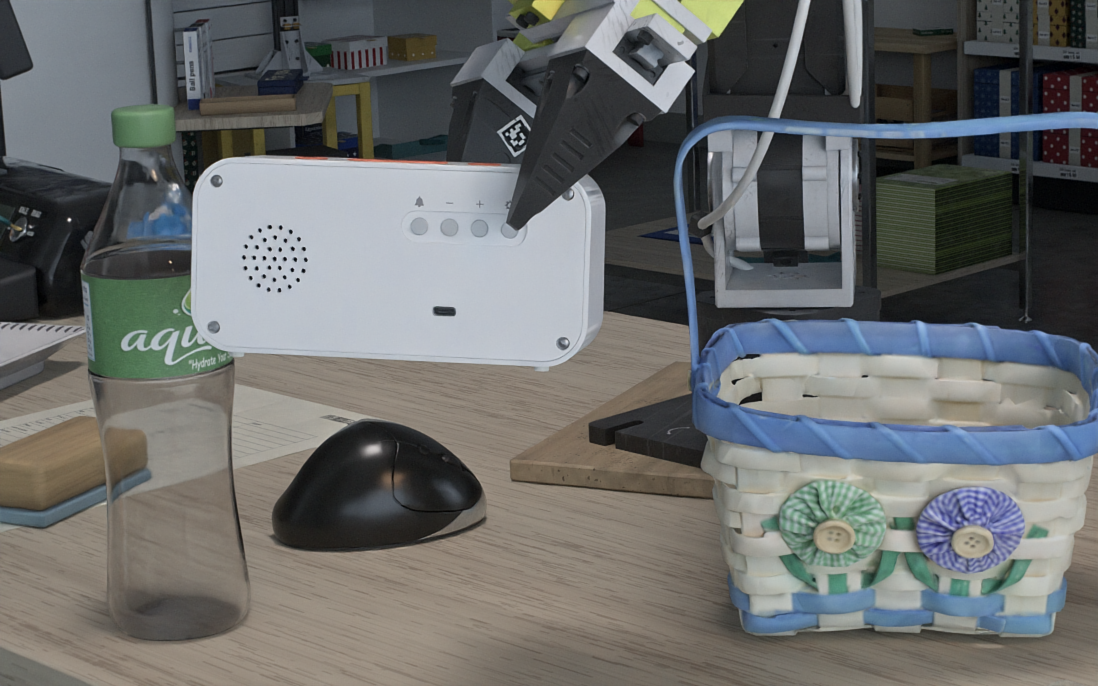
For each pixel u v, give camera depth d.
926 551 1.096
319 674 1.129
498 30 8.915
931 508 1.085
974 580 1.109
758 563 1.122
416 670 1.129
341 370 1.696
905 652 1.127
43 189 1.942
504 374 1.667
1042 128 1.100
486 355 0.997
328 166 0.999
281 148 7.723
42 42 4.672
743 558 1.126
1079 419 1.176
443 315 1.009
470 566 1.272
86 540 1.340
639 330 1.779
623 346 1.733
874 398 1.222
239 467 1.468
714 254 1.419
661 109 0.944
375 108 8.680
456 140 1.060
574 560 1.275
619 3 0.938
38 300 1.885
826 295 1.414
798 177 1.384
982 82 7.517
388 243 0.998
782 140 1.388
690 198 6.722
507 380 1.651
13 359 1.647
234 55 7.492
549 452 1.427
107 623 1.207
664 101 0.945
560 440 1.451
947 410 1.218
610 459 1.408
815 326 1.218
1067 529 1.104
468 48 8.303
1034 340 1.203
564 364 1.688
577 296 0.989
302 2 8.398
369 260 1.000
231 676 1.130
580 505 1.369
